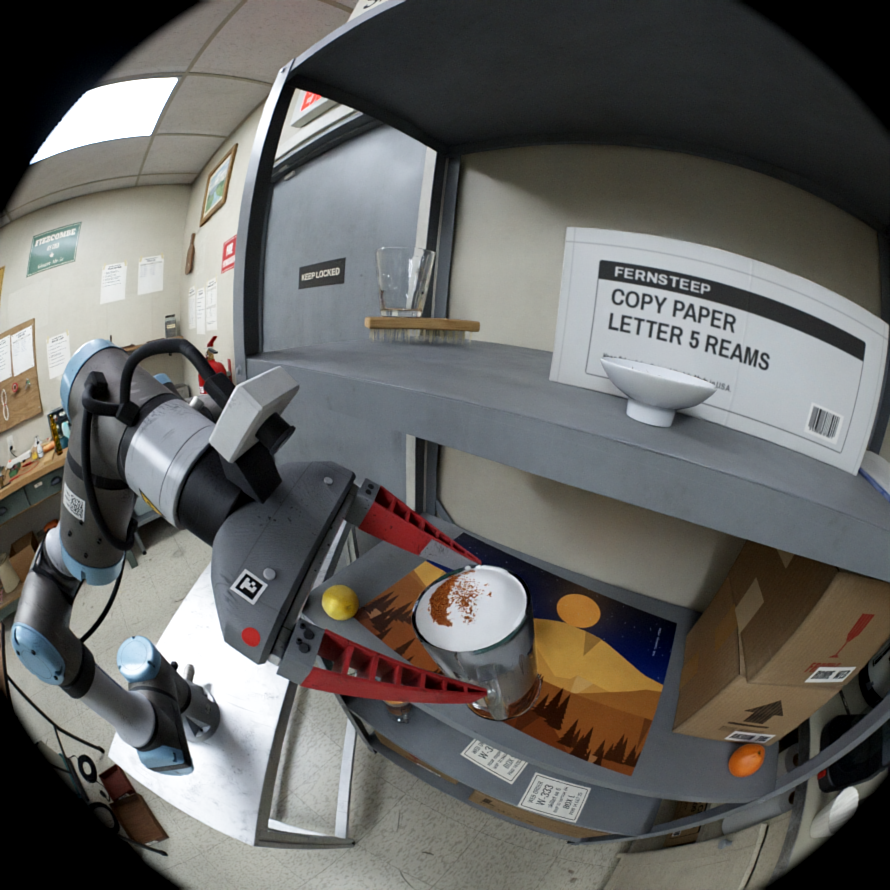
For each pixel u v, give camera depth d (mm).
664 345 207
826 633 153
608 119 295
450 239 548
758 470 126
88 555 100
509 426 171
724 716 243
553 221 460
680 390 144
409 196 641
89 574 101
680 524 511
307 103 536
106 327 1128
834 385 136
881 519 77
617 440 145
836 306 116
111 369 104
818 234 224
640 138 314
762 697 210
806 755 155
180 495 117
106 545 115
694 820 215
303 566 133
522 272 519
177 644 431
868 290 194
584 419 169
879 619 110
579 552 635
